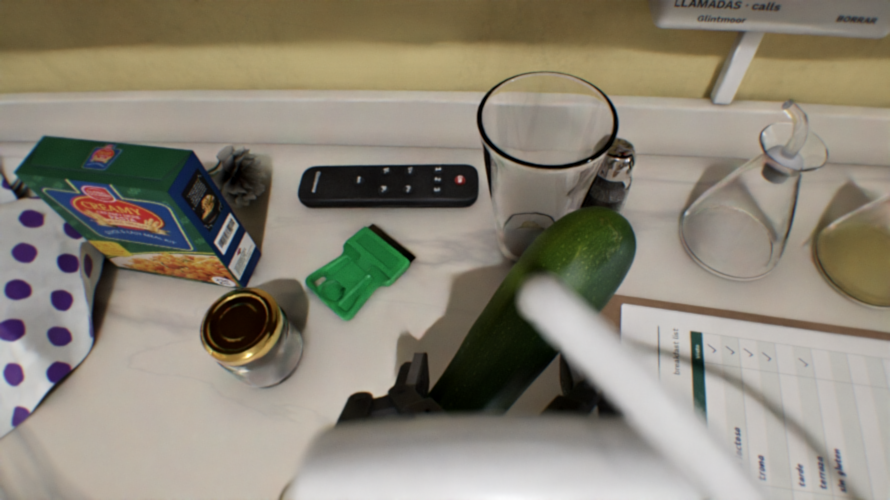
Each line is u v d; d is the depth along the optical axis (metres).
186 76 0.486
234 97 0.468
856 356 0.357
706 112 0.429
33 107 0.496
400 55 0.446
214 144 0.521
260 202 0.474
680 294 0.398
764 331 0.372
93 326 0.411
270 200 0.475
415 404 0.217
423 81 0.468
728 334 0.373
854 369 0.352
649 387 0.063
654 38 0.408
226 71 0.477
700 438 0.059
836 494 0.308
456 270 0.422
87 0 0.421
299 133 0.498
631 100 0.436
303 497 0.075
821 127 0.428
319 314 0.406
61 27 0.446
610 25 0.402
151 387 0.379
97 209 0.353
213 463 0.346
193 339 0.400
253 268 0.430
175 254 0.390
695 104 0.430
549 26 0.409
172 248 0.382
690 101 0.432
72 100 0.485
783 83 0.429
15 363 0.364
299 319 0.405
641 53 0.421
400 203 0.448
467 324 0.394
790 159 0.334
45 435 0.362
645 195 0.454
